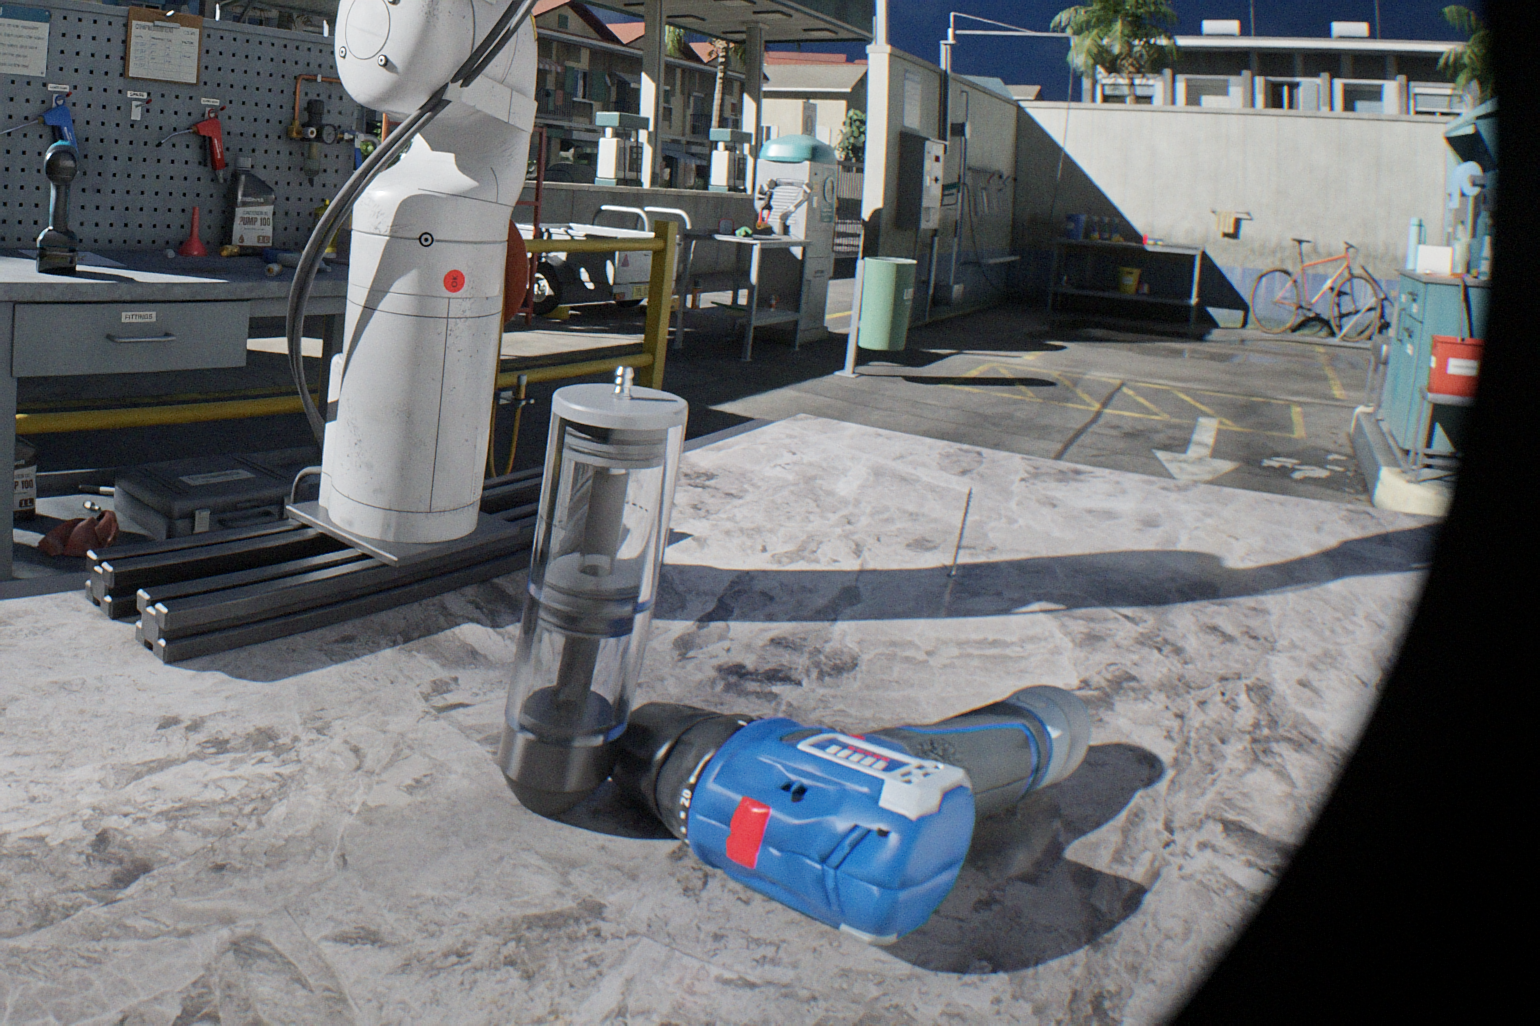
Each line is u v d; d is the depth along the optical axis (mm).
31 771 368
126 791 361
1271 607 352
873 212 7110
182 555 552
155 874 306
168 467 2319
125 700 438
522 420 4546
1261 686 278
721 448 904
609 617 326
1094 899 197
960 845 207
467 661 489
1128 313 8006
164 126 2529
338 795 364
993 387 4989
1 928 266
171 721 421
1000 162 9061
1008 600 480
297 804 357
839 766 251
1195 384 4491
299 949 267
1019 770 255
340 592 535
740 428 991
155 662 479
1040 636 421
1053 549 546
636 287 7766
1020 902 215
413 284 573
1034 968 178
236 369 5414
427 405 570
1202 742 259
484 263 577
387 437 576
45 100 2368
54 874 301
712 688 438
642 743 339
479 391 580
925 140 7029
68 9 2386
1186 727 277
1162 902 176
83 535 2012
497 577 606
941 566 555
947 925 219
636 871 297
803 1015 199
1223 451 3052
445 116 608
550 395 5082
